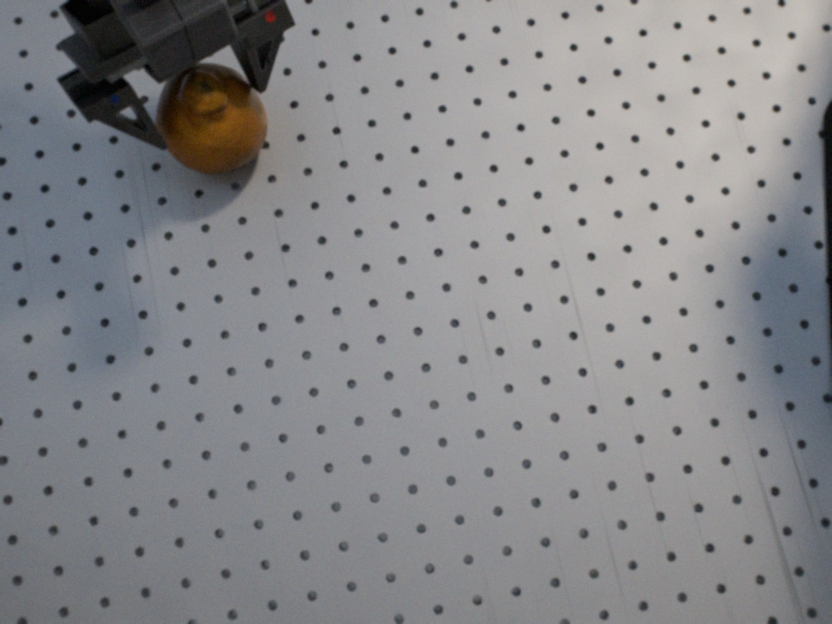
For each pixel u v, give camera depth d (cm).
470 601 51.6
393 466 53.0
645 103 57.5
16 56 57.7
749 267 55.5
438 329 54.6
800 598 51.8
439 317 54.7
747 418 53.7
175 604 51.5
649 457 53.2
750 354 54.4
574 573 51.9
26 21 58.2
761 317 54.9
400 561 52.0
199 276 55.1
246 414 53.5
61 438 53.2
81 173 56.3
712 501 52.8
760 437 53.5
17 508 52.4
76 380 53.8
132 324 54.5
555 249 55.6
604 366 54.2
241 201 56.0
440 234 55.7
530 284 55.2
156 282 55.0
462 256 55.5
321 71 57.7
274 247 55.5
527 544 52.2
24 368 54.0
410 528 52.3
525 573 51.9
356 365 54.1
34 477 52.8
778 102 57.5
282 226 55.7
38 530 52.2
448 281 55.2
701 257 55.6
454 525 52.4
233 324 54.6
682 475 53.0
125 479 52.8
